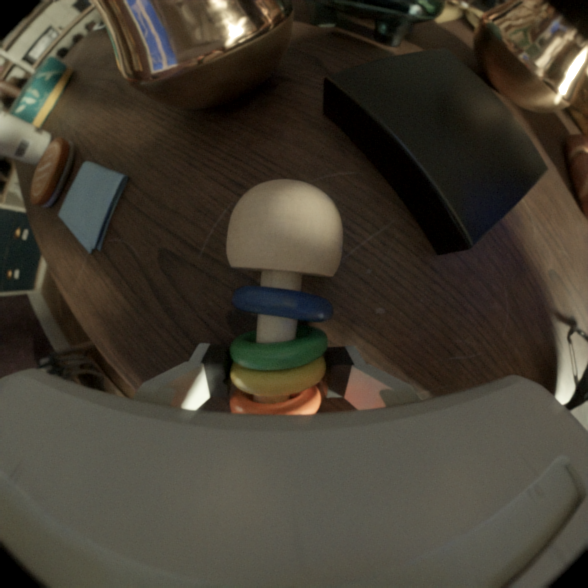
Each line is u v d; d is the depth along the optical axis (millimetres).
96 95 110
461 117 65
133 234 113
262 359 69
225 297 111
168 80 55
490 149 65
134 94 107
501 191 67
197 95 71
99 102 111
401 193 95
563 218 85
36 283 1122
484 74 74
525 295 95
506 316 98
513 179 65
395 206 100
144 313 116
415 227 100
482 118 63
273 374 71
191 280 112
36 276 1097
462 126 66
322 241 66
